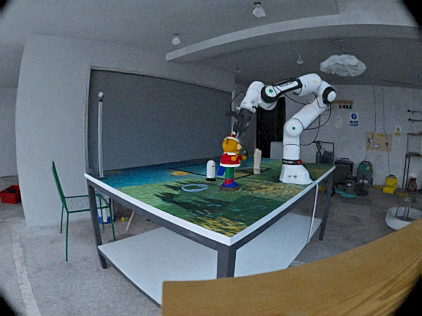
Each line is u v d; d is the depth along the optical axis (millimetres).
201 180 1415
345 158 4534
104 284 1366
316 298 163
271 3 1691
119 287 1366
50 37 1987
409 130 3450
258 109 6386
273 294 182
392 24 1223
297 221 2114
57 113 2251
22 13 1260
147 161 1943
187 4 1809
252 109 1203
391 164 3850
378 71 2972
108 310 1089
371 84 3971
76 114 2446
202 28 2401
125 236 2235
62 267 1444
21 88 1838
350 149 4605
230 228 714
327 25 1718
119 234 2266
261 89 1138
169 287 198
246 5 1790
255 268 1353
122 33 2393
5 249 1373
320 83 1167
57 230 2099
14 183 3693
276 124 9139
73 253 1711
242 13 1968
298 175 1324
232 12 1962
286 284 196
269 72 4383
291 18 1933
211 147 2562
